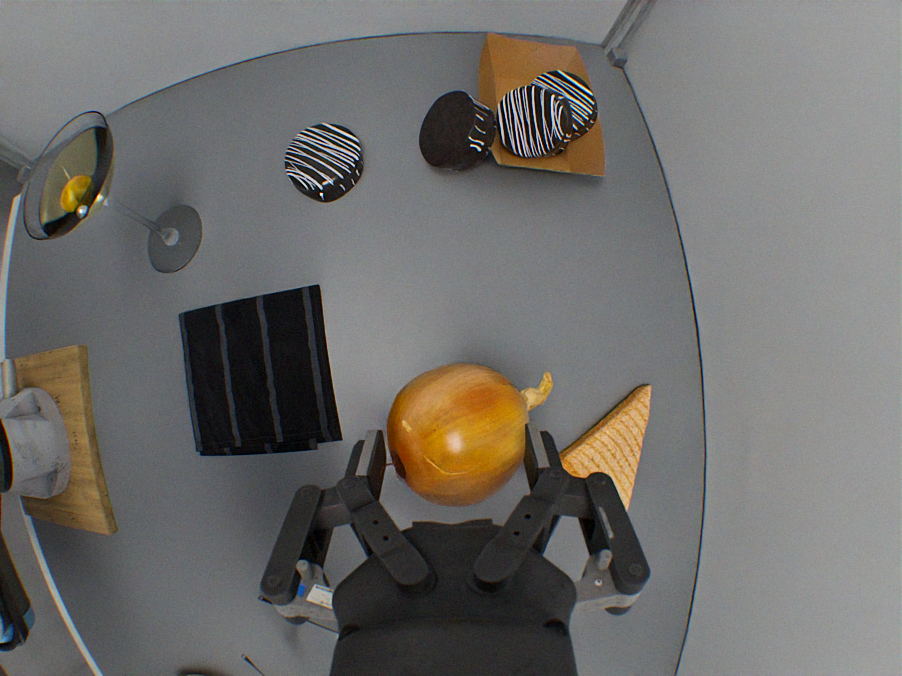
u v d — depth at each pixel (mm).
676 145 320
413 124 334
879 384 133
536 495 147
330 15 292
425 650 71
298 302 308
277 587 109
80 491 264
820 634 132
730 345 298
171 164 312
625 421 313
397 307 322
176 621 279
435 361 322
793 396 220
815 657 124
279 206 319
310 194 307
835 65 106
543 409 327
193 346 300
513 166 310
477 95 342
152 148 310
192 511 294
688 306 347
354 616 101
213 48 286
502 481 185
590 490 145
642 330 340
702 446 339
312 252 319
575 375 331
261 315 305
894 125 80
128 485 288
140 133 310
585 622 318
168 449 296
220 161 316
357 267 322
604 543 123
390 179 329
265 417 303
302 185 294
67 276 292
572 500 151
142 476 290
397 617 102
